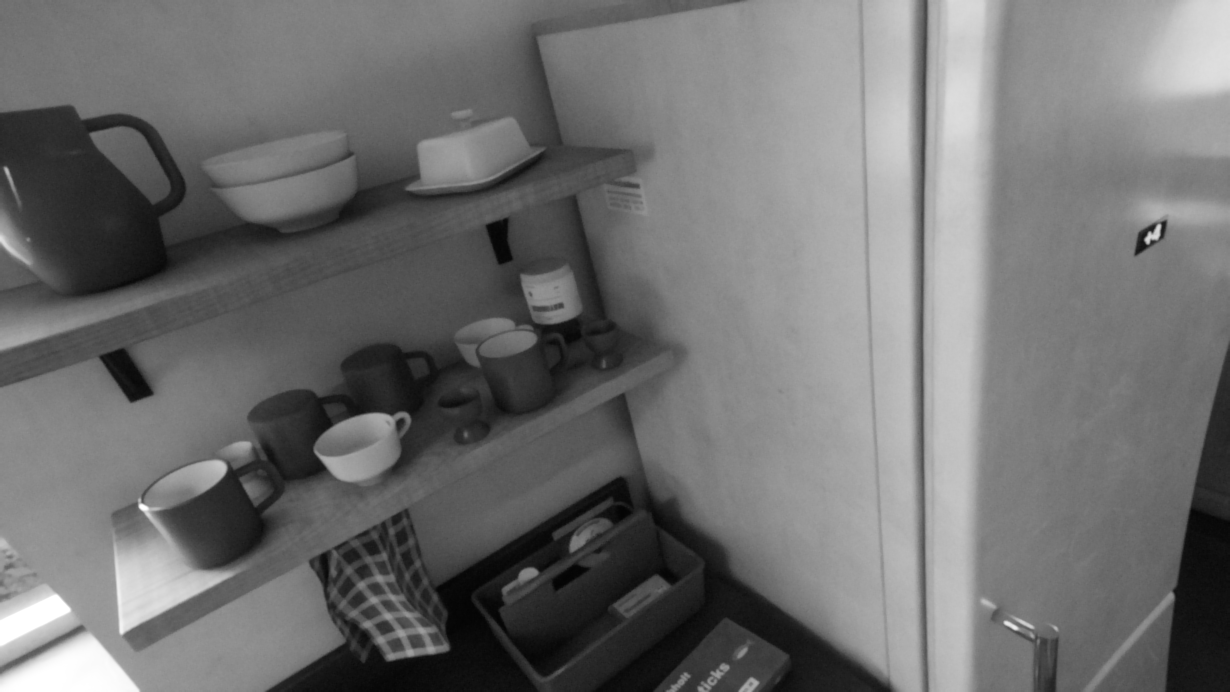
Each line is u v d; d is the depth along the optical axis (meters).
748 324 0.861
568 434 1.222
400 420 0.918
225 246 0.743
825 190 0.676
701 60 0.726
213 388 0.872
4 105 0.700
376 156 0.901
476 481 1.138
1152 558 1.126
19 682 1.041
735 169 0.757
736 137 0.735
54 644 1.090
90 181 0.629
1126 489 0.966
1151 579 1.154
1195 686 1.790
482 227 1.013
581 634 1.124
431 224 0.707
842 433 0.818
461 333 1.006
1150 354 0.864
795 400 0.857
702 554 1.274
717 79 0.721
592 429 1.251
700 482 1.152
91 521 0.841
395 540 1.033
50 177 0.611
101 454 0.826
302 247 0.678
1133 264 0.753
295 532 0.742
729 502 1.106
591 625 1.137
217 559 0.707
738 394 0.948
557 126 1.035
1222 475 2.083
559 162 0.832
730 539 1.161
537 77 0.995
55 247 0.620
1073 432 0.802
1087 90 0.588
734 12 0.667
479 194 0.753
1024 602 0.870
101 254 0.638
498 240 1.026
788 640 1.050
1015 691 0.940
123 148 0.754
